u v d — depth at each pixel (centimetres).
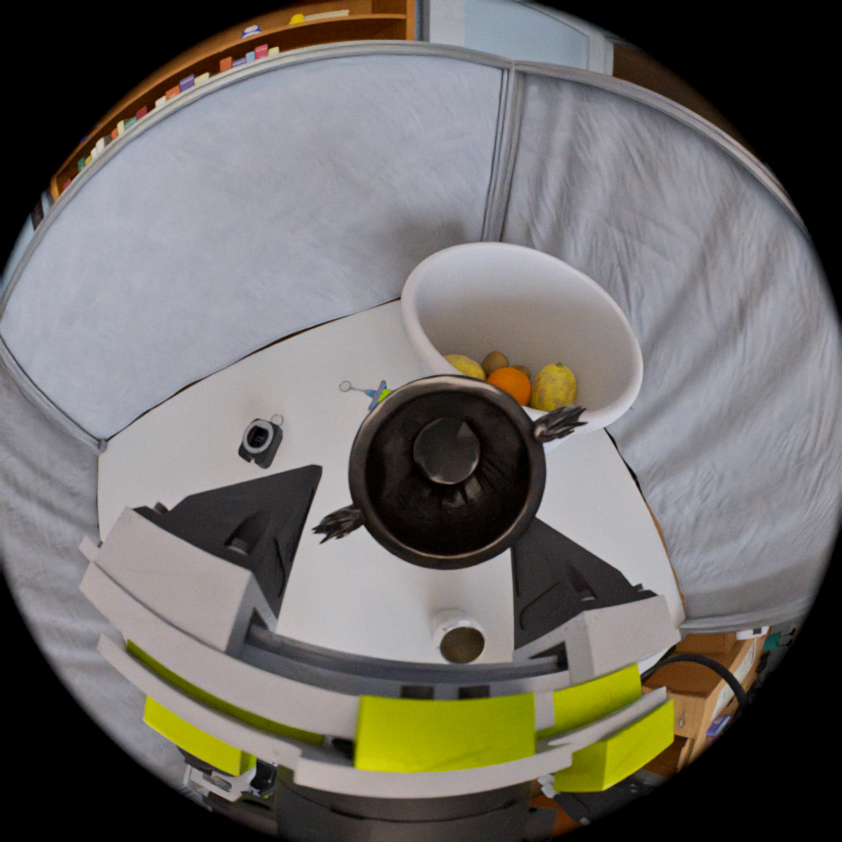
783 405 12.3
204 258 37.4
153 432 52.8
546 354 48.0
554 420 8.6
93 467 45.5
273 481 9.1
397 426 12.0
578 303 37.0
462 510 13.9
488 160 42.2
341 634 37.6
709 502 30.1
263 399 56.6
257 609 5.3
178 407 55.9
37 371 18.6
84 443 42.0
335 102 22.7
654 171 17.3
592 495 47.8
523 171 40.7
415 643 37.3
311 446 52.1
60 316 19.2
